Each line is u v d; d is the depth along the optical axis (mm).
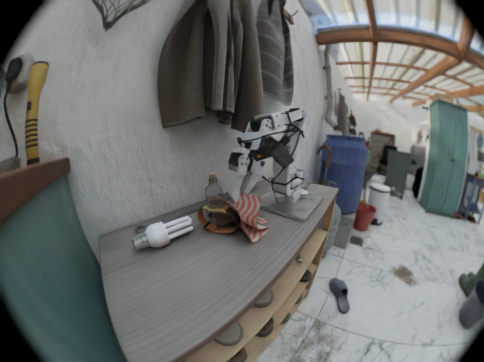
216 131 453
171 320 113
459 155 819
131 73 226
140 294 135
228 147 504
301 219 329
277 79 473
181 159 384
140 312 110
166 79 283
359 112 4802
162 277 172
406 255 823
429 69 717
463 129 655
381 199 1325
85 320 58
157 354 69
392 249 955
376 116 4378
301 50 809
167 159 353
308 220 335
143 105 275
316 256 637
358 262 929
